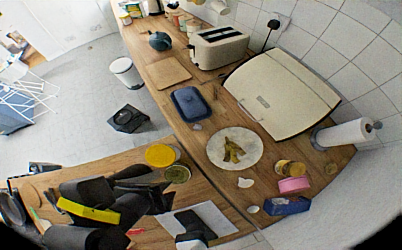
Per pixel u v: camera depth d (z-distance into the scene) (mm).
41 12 1327
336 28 309
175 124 514
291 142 441
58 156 1020
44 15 1410
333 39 342
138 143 1233
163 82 624
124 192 164
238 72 523
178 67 681
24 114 1170
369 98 290
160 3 1051
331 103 354
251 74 491
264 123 468
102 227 52
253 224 249
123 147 1195
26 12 1119
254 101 483
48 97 1571
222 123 513
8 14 876
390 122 210
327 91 385
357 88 329
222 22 847
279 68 461
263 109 458
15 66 1677
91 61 2041
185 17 831
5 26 2312
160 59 743
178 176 315
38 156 951
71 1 1533
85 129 1296
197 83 636
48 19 1522
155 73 660
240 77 517
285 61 478
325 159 367
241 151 426
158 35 700
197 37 564
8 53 1485
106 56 2098
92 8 1887
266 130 474
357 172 230
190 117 498
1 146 837
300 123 366
